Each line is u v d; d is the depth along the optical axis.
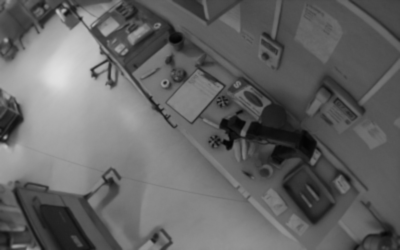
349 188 1.160
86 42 2.963
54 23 3.291
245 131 1.050
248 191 1.241
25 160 2.497
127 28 1.661
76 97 2.671
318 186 1.191
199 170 2.213
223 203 2.088
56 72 2.874
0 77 3.140
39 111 2.703
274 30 0.838
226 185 2.138
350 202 1.133
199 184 2.171
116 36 1.694
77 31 3.086
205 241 1.992
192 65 1.534
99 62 2.795
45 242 1.075
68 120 2.581
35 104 2.756
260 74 1.231
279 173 1.250
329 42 0.663
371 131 0.770
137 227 2.099
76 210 1.720
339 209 1.133
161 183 2.214
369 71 0.596
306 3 0.616
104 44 1.686
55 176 2.370
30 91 2.856
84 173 2.339
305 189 1.198
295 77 0.985
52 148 2.492
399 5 0.353
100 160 2.364
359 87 0.685
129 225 2.112
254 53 1.116
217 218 2.050
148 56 1.722
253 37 1.011
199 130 1.386
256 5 0.818
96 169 2.337
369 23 0.464
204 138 1.367
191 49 1.578
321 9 0.586
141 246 2.033
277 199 1.199
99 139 2.444
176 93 1.476
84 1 2.234
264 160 1.284
